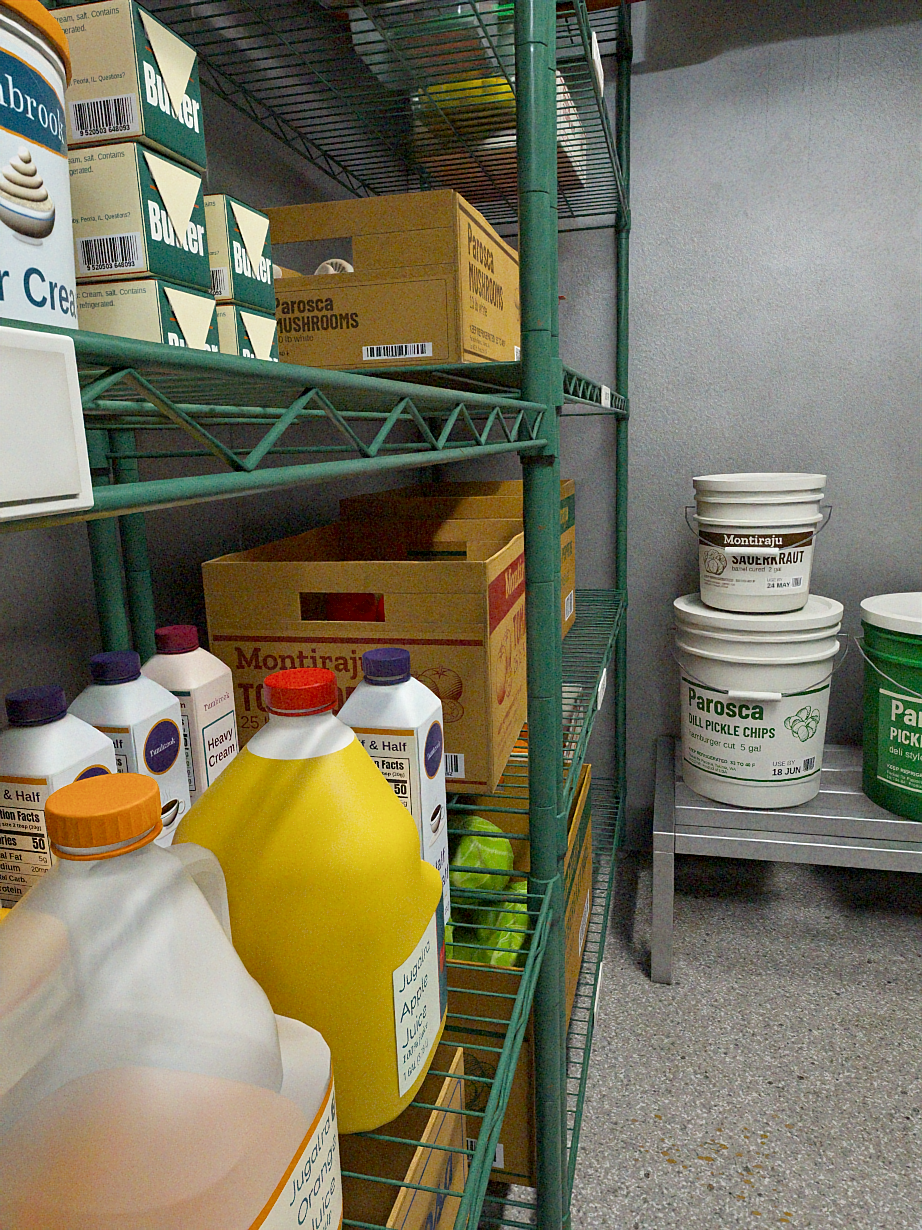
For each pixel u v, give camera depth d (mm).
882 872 1976
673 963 1669
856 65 1683
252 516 1244
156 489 171
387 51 1008
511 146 1361
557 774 812
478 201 1682
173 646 765
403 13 918
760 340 1826
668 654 2014
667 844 1548
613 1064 1411
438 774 682
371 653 662
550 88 689
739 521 1542
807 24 1688
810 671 1562
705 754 1650
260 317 551
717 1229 1118
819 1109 1305
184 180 452
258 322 548
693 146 1779
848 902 1859
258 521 1262
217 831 491
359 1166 760
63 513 145
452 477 2047
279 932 477
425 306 779
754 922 1796
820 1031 1471
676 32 1743
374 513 1286
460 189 1595
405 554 1252
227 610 892
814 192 1745
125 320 438
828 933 1749
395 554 1255
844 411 1817
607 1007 1549
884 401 1795
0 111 302
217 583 888
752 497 1529
